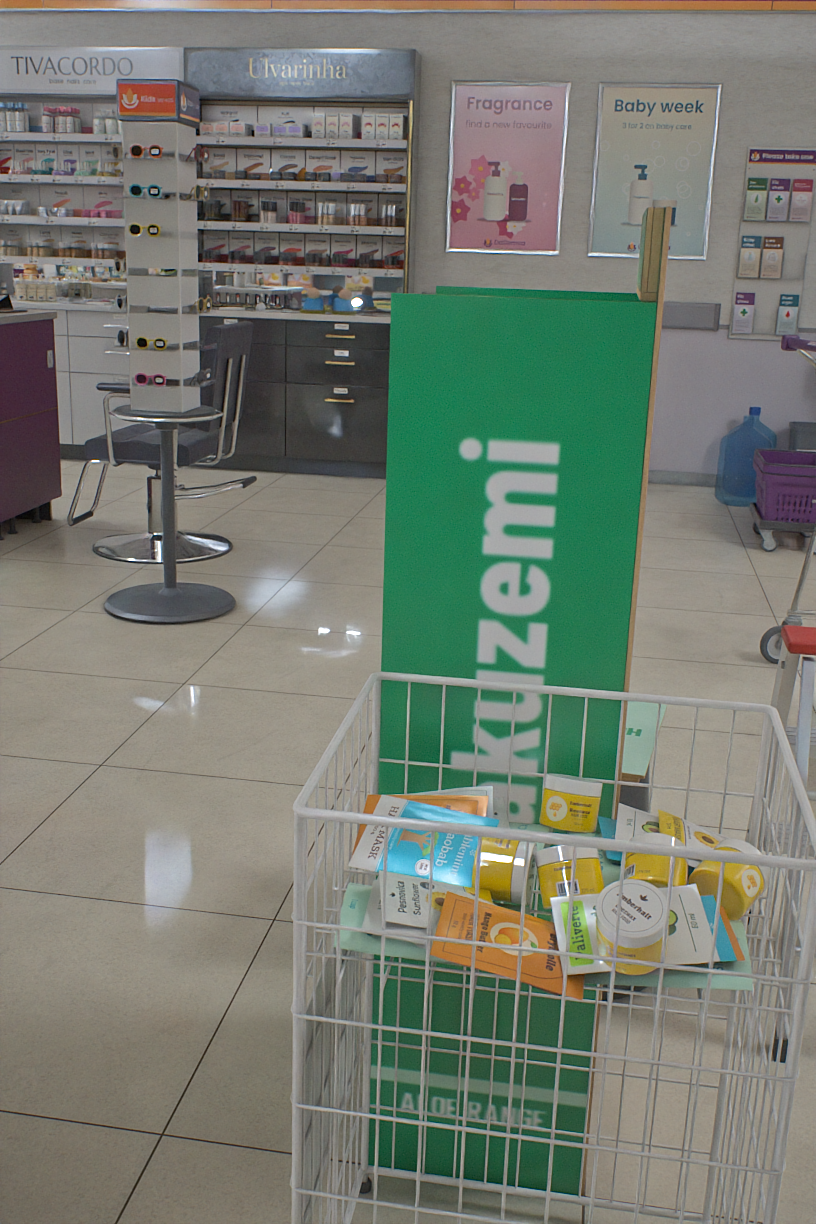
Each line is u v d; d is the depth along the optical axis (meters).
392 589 1.468
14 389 5.054
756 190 6.406
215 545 5.079
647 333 1.338
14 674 3.579
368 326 6.524
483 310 1.360
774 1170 1.119
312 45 6.599
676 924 1.163
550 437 1.387
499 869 1.258
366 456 6.722
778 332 6.571
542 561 1.428
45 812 2.726
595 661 1.451
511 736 1.451
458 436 1.404
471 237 6.732
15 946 2.207
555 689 1.423
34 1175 1.670
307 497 6.238
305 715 3.339
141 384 3.935
